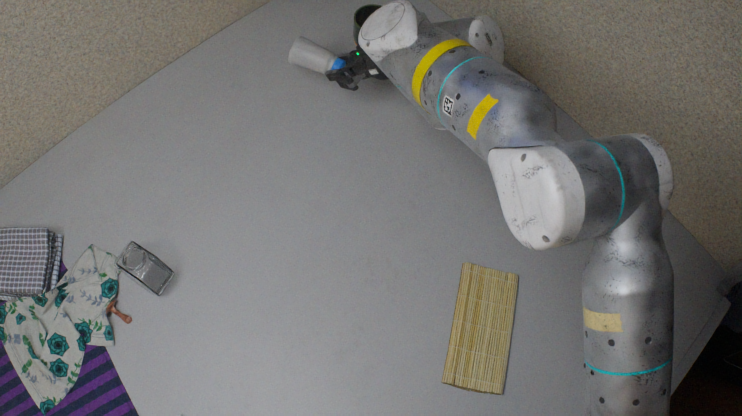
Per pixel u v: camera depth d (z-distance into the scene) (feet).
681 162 3.548
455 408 3.314
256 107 4.161
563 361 3.448
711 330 3.551
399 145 4.065
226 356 3.398
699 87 3.046
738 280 3.535
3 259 3.338
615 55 3.480
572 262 3.736
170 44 4.166
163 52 4.175
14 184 3.829
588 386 1.892
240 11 4.466
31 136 3.720
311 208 3.836
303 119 4.129
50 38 3.252
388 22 2.570
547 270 3.707
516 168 1.752
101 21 3.488
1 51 3.005
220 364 3.375
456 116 2.105
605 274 1.776
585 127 4.176
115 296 3.520
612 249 1.796
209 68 4.304
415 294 3.612
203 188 3.869
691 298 3.643
